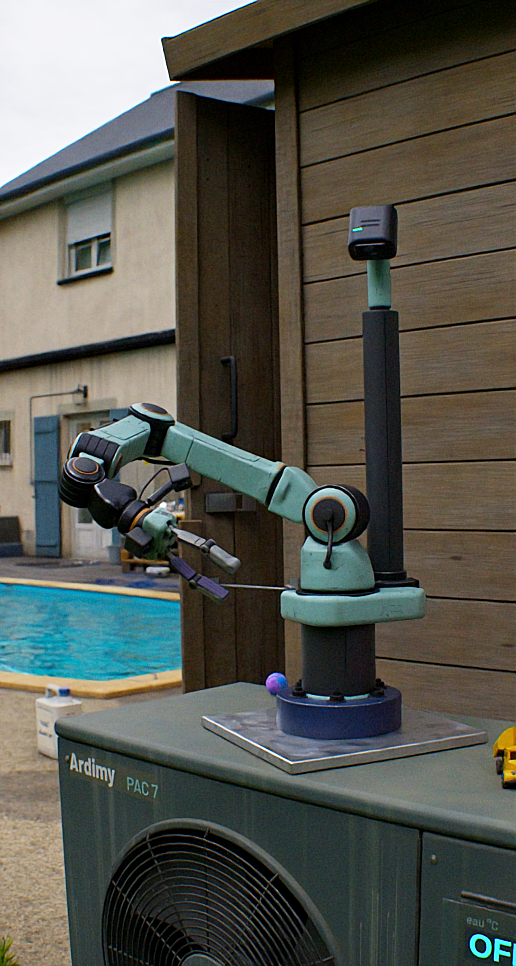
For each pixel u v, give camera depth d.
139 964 1.383
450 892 1.049
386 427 1.455
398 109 1.879
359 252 1.432
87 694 5.205
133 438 1.327
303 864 1.193
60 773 1.528
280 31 1.914
